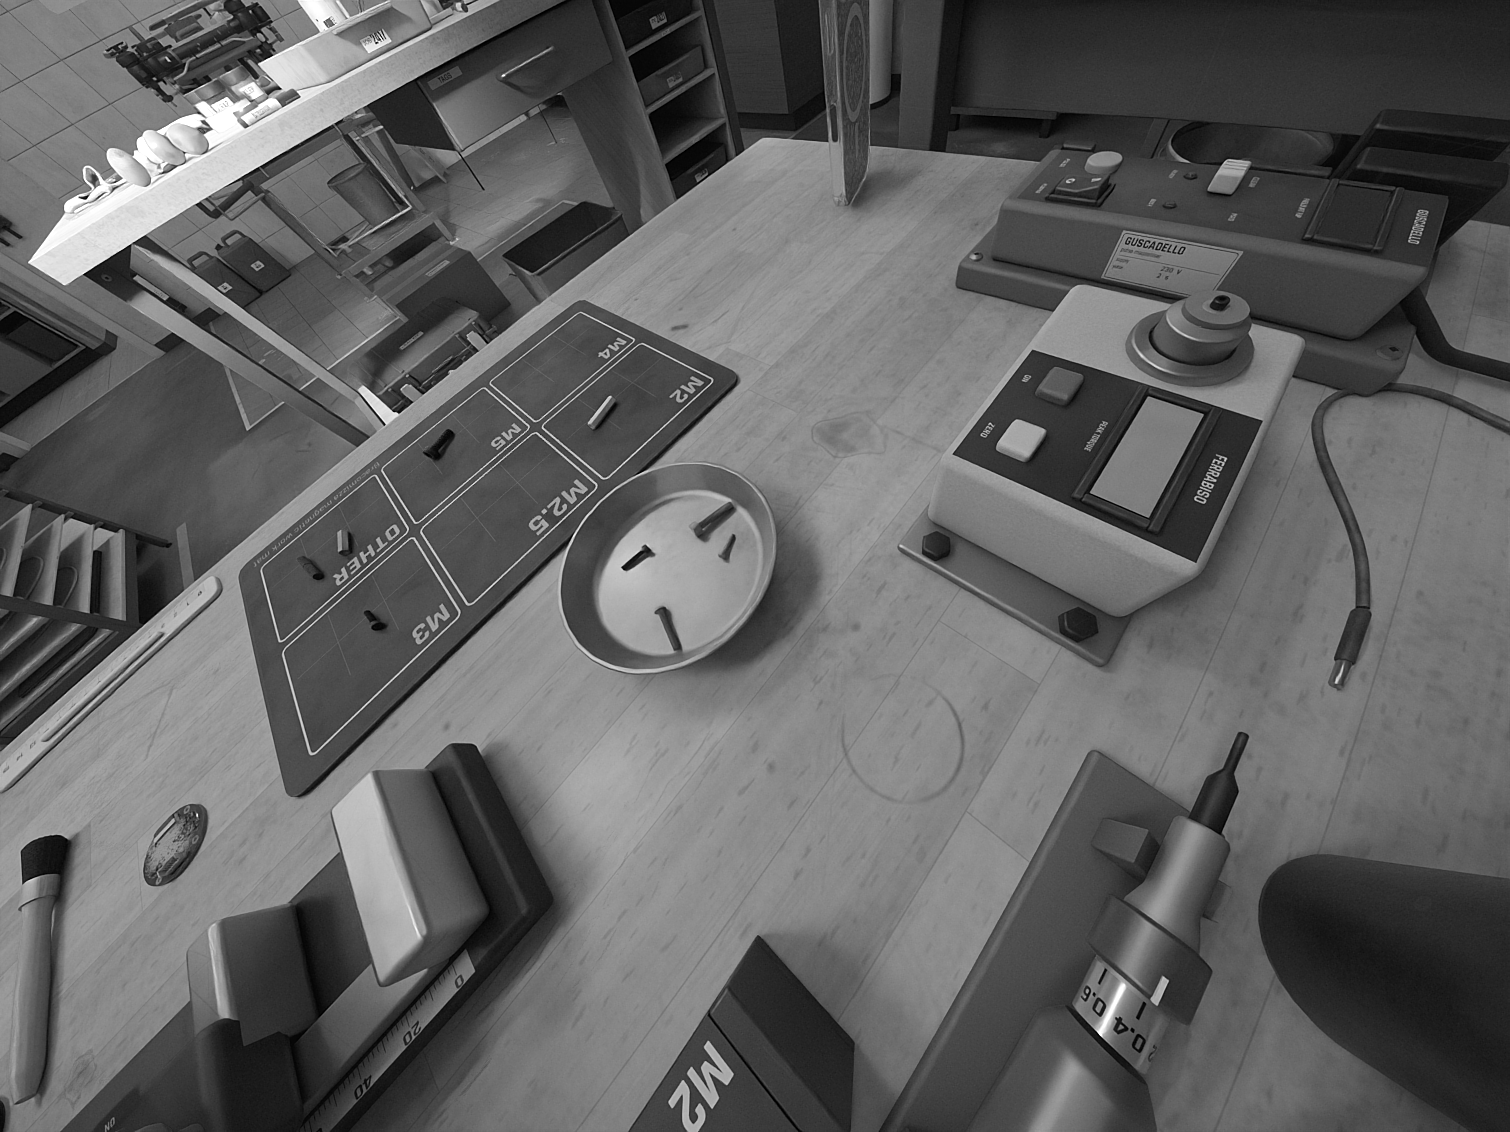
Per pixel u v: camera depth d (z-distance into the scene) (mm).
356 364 1262
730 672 170
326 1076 111
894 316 252
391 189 2663
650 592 184
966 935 119
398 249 2793
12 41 1968
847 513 194
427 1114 122
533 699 182
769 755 152
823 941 125
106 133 2316
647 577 188
